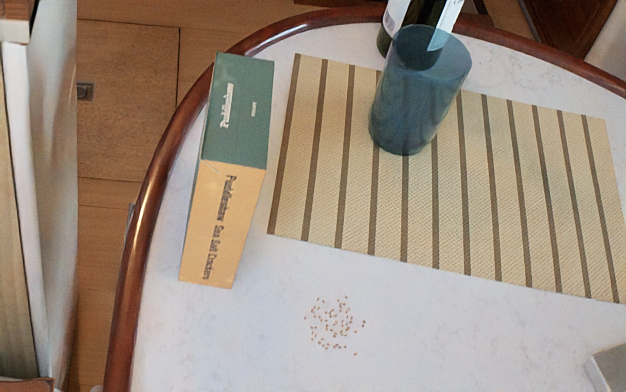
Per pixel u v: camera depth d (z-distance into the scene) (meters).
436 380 0.566
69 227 1.032
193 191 0.549
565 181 0.715
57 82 0.748
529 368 0.574
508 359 0.580
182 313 0.598
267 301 0.610
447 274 0.636
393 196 0.691
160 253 0.636
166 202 0.674
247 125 0.528
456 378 0.567
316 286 0.622
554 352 0.585
